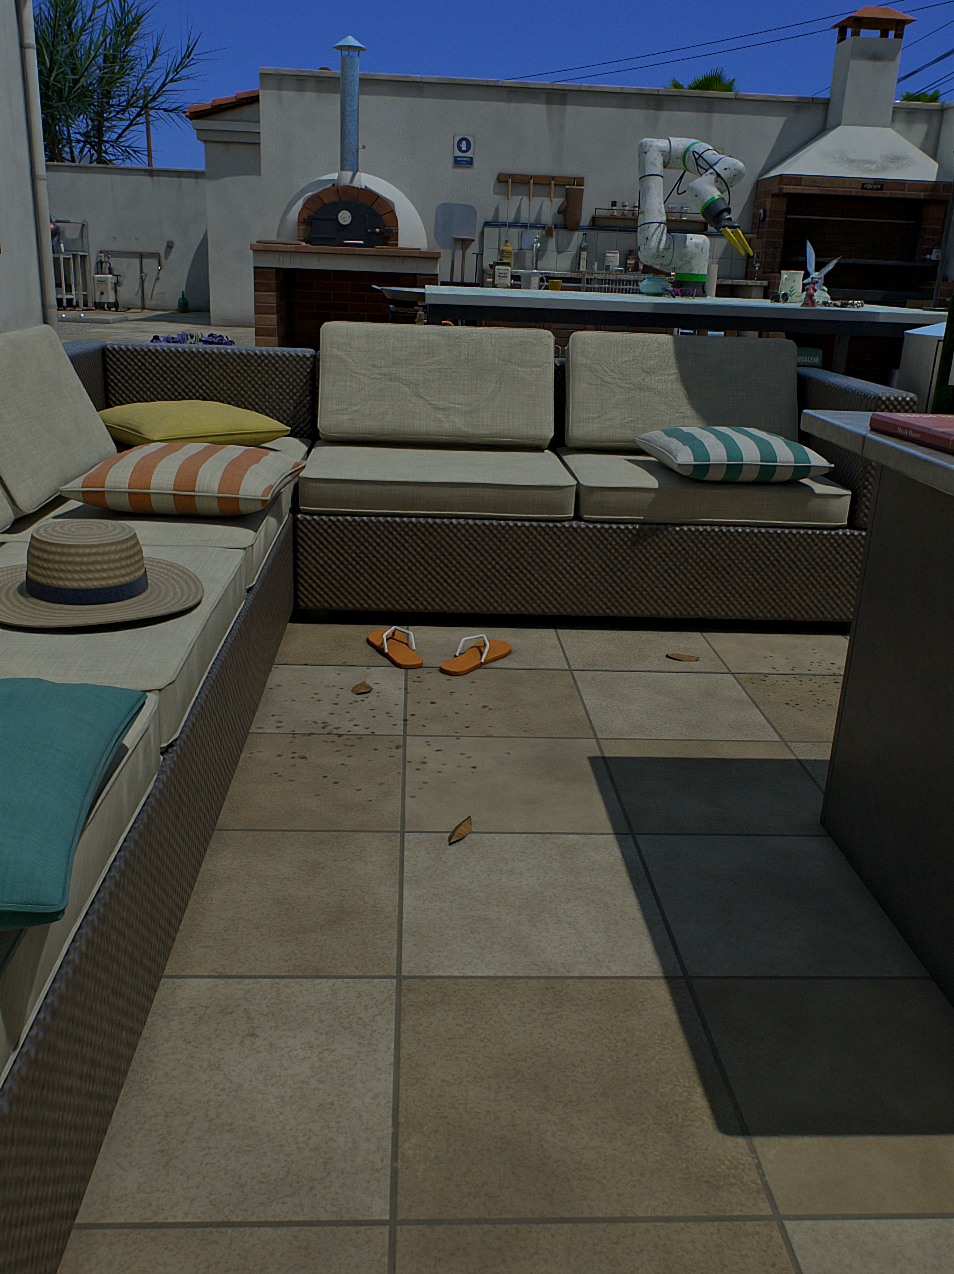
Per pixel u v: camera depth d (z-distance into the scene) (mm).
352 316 7933
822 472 2797
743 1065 1340
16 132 7539
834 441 1660
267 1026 1373
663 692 2522
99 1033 1093
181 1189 1128
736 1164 1190
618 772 2110
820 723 2384
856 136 7722
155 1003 1406
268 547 2368
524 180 8043
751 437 2862
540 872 1749
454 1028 1383
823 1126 1249
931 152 8148
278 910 1617
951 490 1297
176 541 2066
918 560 1590
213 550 1995
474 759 2139
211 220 14189
